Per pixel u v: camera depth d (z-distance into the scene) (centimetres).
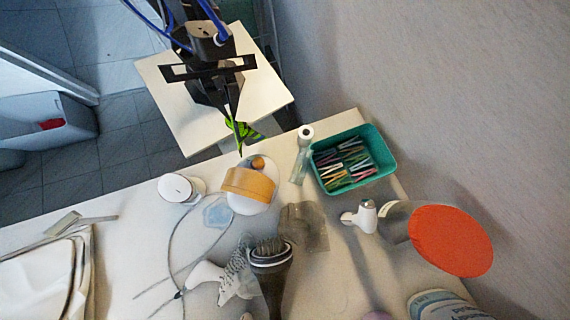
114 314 43.3
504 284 36.8
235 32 72.9
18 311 42.2
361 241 47.0
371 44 43.7
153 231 47.6
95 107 158.3
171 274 45.0
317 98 90.8
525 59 23.6
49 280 43.5
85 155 147.1
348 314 42.9
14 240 47.6
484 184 31.9
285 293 43.8
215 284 44.3
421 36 32.6
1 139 137.3
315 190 50.5
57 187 140.6
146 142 150.3
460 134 32.1
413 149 42.5
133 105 159.4
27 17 179.5
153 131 153.1
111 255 46.3
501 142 27.8
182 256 46.0
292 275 44.8
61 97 138.6
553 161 24.7
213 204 49.3
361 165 51.1
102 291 44.4
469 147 31.6
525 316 36.5
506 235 32.5
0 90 135.4
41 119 153.8
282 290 38.9
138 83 165.4
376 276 45.0
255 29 101.6
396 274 45.2
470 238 31.3
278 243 41.2
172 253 46.2
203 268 42.4
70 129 135.6
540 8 22.0
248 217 48.4
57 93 141.3
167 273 45.1
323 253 46.1
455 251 30.7
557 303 31.4
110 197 49.9
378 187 50.9
